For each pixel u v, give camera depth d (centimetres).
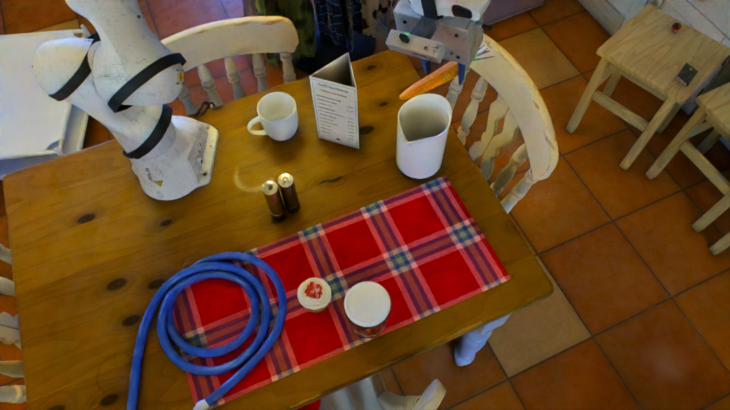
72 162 126.4
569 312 185.3
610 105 199.7
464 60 89.6
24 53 217.5
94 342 105.2
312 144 128.2
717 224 201.5
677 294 188.3
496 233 116.0
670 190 209.1
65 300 109.5
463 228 116.6
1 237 202.0
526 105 124.1
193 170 118.6
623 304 186.5
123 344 104.9
